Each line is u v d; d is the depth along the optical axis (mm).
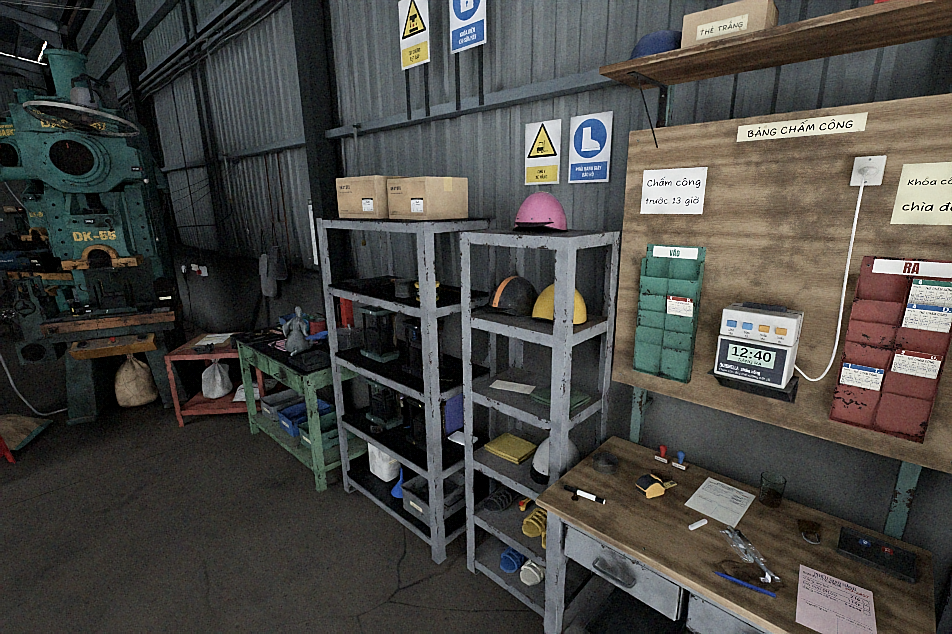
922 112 1090
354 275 3548
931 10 904
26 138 3275
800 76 1429
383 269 2721
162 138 6280
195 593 2060
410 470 2773
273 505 2652
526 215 1631
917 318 1136
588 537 1399
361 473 2749
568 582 1995
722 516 1383
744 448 1658
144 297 4202
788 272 1341
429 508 2251
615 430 2023
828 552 1239
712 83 1595
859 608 1069
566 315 1499
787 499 1458
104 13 6687
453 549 2298
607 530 1333
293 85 3545
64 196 3634
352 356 2506
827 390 1332
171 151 6089
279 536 2405
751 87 1521
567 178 2065
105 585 2110
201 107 4706
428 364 1939
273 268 3985
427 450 2074
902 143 1124
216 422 3668
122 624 1912
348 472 2761
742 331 1338
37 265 6176
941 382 1161
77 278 3950
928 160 1099
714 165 1420
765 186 1339
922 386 1163
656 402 1861
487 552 2171
